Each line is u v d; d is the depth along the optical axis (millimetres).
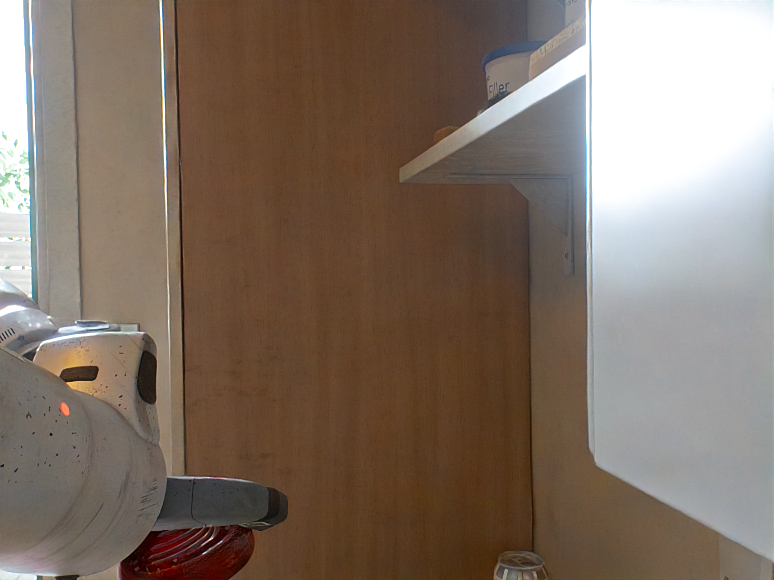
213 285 971
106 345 418
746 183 157
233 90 972
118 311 1519
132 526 373
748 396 157
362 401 1012
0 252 3620
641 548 775
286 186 987
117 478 351
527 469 1060
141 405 401
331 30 995
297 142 989
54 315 1482
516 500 1057
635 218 200
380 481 1019
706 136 170
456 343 1036
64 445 305
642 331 198
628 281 205
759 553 156
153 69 1524
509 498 1055
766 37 151
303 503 999
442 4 1023
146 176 1524
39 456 289
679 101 180
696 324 174
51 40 1473
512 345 1052
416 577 1031
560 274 956
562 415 958
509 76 757
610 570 842
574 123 591
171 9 957
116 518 356
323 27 993
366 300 1011
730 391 163
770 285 150
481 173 886
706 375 171
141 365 411
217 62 967
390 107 1012
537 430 1041
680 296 181
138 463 371
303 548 1000
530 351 1061
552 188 917
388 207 1014
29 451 283
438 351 1031
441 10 1023
